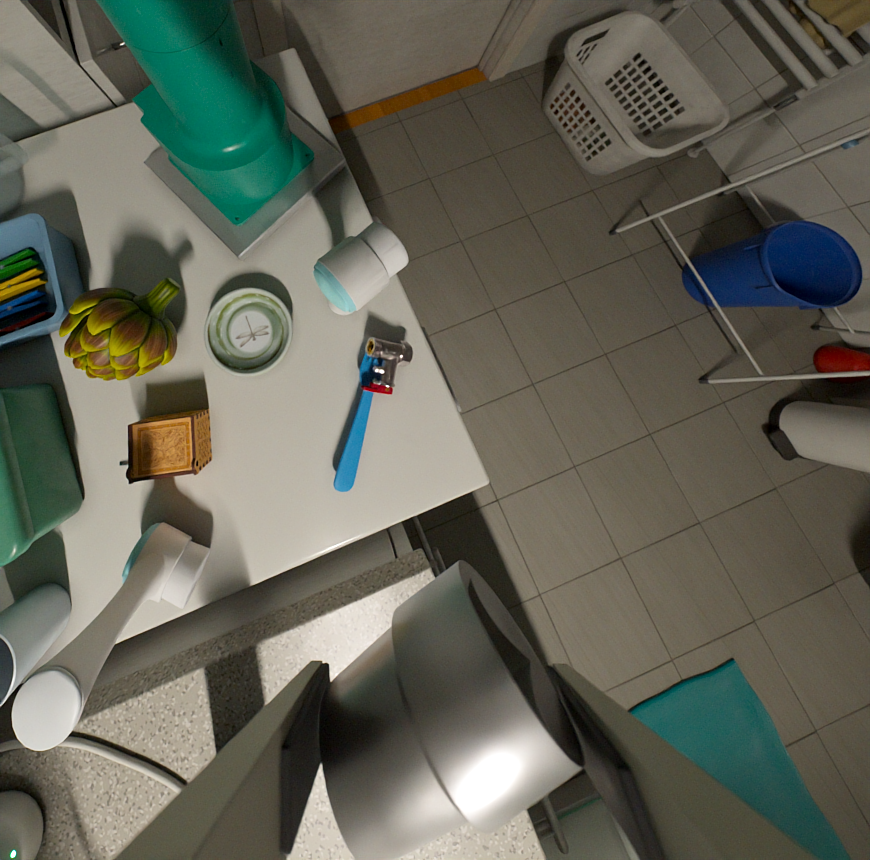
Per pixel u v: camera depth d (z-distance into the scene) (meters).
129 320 0.269
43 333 0.341
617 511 1.054
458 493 0.315
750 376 1.127
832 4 0.875
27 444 0.289
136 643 0.349
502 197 1.281
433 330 1.185
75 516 0.319
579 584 1.017
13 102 0.417
